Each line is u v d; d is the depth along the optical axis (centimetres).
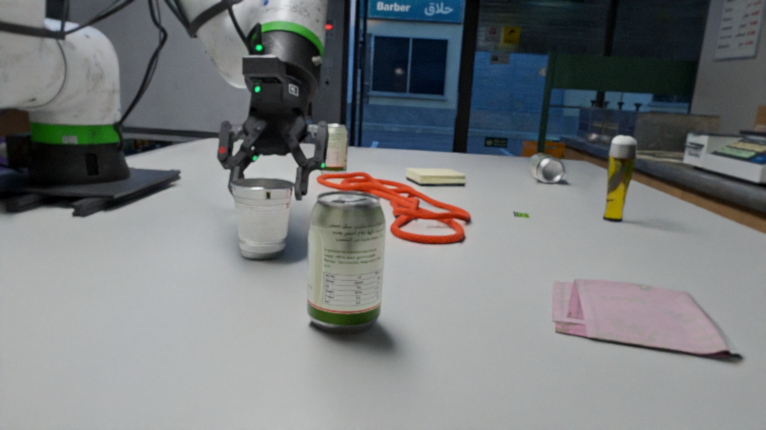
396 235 77.4
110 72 89.8
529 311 54.0
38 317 46.6
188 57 248.7
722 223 99.8
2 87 70.4
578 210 104.0
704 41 243.3
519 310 54.1
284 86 69.5
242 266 62.2
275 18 72.2
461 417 35.8
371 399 37.2
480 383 40.1
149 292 53.3
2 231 70.1
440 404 37.1
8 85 70.8
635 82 255.2
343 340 45.6
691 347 47.0
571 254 74.5
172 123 255.9
